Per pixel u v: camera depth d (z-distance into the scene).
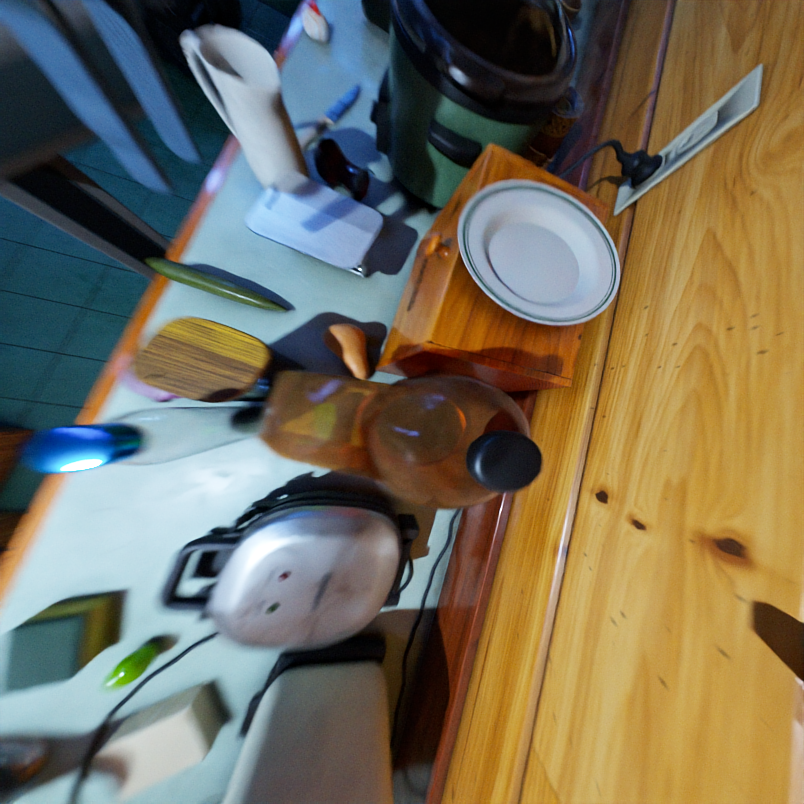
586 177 0.376
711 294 0.177
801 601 0.107
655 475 0.173
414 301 0.279
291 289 0.339
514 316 0.220
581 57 0.537
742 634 0.119
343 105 0.374
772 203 0.161
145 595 0.275
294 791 0.190
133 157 0.137
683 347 0.182
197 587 0.288
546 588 0.223
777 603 0.112
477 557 0.309
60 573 0.257
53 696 0.250
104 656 0.262
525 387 0.278
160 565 0.280
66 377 0.926
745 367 0.148
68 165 0.407
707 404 0.159
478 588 0.288
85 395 0.937
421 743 0.294
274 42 1.225
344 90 0.380
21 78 0.228
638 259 0.245
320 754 0.212
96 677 0.260
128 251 0.557
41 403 0.902
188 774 0.275
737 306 0.161
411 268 0.391
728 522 0.134
